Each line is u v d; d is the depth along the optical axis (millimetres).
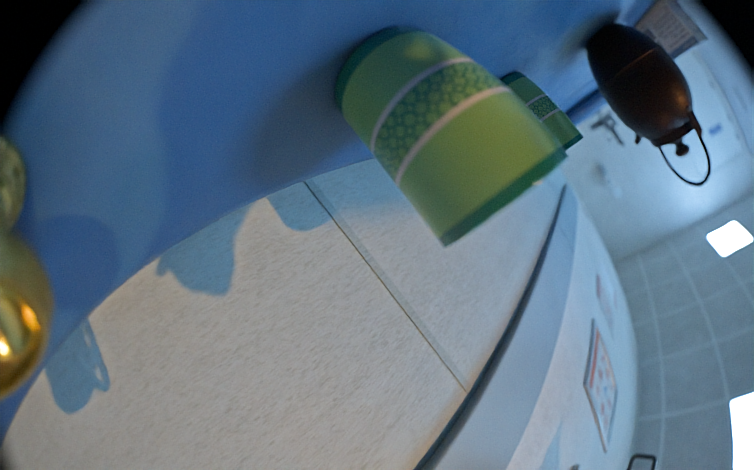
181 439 159
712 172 848
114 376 134
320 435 233
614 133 1589
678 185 1442
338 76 92
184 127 59
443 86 74
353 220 337
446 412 317
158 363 169
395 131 92
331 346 271
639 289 1991
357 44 77
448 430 310
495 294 445
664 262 1792
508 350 386
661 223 1922
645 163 1717
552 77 232
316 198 318
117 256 72
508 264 503
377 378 286
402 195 402
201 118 62
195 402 180
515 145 74
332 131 138
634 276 2213
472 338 381
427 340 335
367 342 294
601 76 154
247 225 260
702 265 1136
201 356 197
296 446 217
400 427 279
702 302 994
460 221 98
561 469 425
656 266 1904
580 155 2402
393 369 299
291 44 58
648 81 93
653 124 132
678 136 111
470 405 324
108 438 106
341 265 307
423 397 307
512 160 76
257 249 259
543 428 419
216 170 96
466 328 380
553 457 417
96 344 127
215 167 94
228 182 111
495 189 82
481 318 405
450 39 98
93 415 102
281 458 205
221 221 243
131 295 167
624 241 2537
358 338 290
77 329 113
